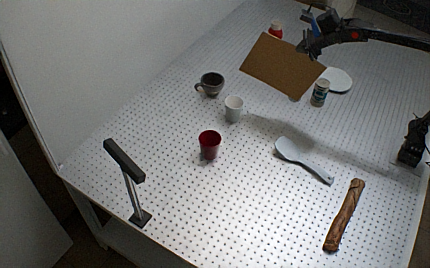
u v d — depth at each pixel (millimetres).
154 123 1484
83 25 1132
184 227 1178
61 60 1113
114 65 1380
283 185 1301
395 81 1740
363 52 1896
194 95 1604
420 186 1303
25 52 960
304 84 1367
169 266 1594
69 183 1277
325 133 1478
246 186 1295
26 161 1442
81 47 1171
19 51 937
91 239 1905
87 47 1198
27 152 1427
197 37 1885
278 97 1613
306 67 1304
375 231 1175
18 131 1287
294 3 2230
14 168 1244
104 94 1403
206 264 1093
